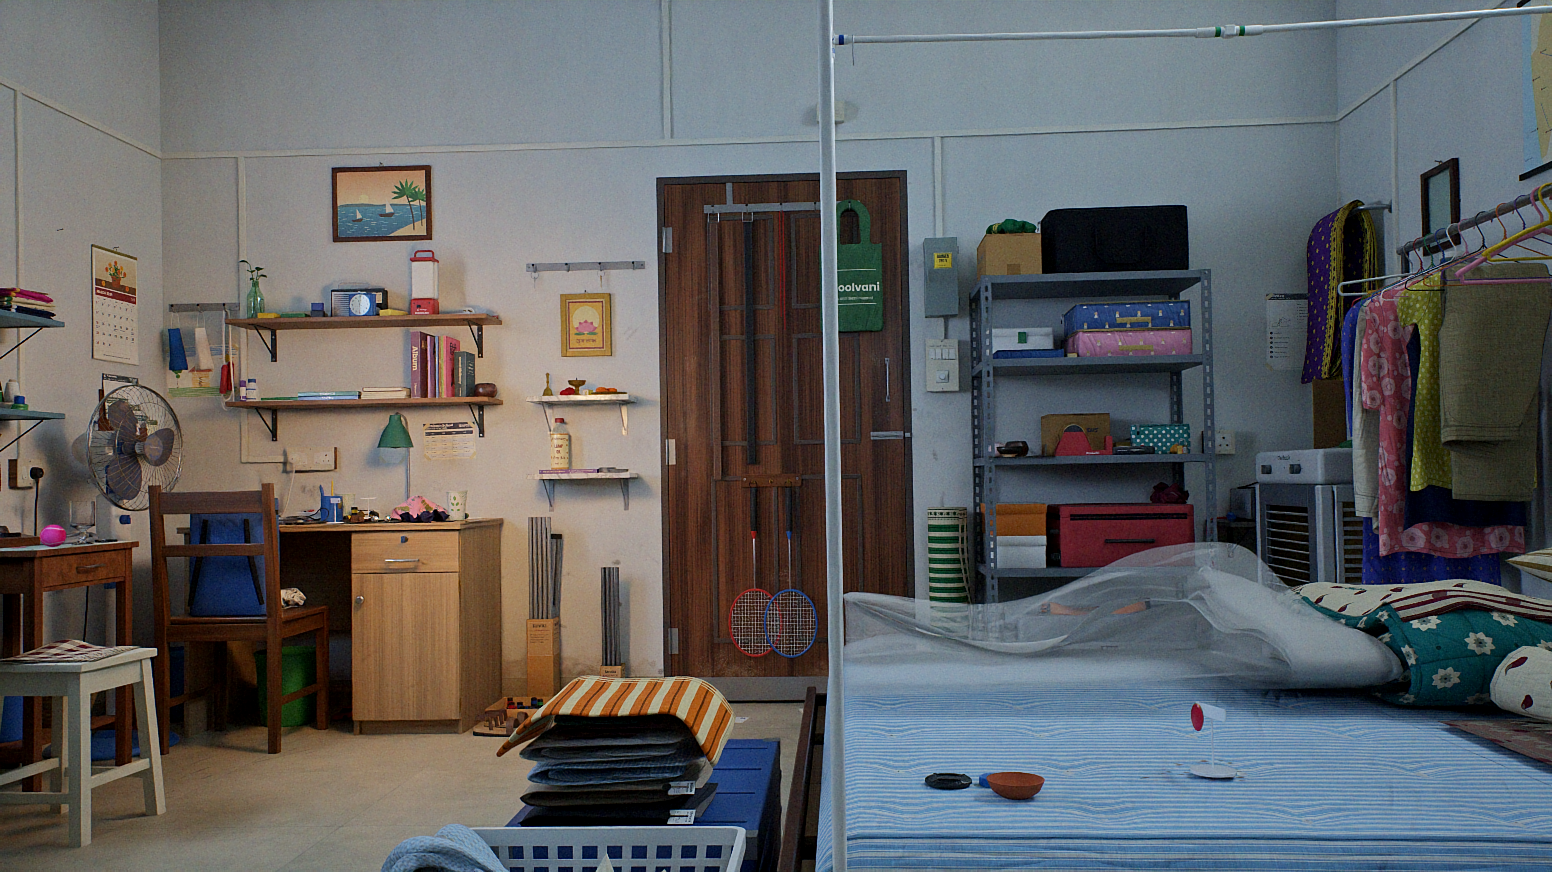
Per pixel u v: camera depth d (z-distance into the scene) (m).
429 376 4.741
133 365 4.806
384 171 4.971
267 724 4.578
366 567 4.385
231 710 4.726
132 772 3.316
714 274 4.877
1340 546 3.722
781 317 4.881
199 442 4.999
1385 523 3.445
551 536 4.862
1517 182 3.547
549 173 4.945
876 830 1.444
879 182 4.871
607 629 4.789
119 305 4.708
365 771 3.837
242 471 4.986
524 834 1.758
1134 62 4.827
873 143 4.876
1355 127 4.623
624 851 1.752
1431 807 1.516
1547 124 3.384
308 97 5.006
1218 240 4.794
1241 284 4.786
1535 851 1.381
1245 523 4.471
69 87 4.458
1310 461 3.808
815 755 2.332
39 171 4.281
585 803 1.916
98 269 4.584
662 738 1.909
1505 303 3.206
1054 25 4.847
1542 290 3.215
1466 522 3.379
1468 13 2.829
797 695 4.844
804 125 4.893
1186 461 4.344
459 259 4.957
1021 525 4.430
